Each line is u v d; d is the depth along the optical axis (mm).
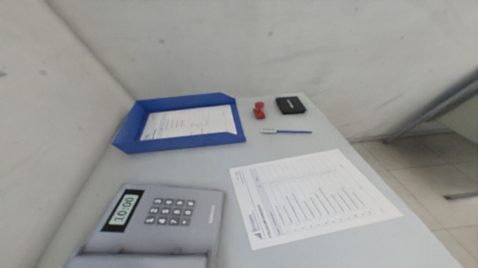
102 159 445
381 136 1257
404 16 503
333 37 539
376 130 1170
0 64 289
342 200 323
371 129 1148
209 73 612
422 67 692
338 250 266
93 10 414
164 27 464
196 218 290
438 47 613
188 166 409
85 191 375
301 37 528
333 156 402
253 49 547
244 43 527
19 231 273
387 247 264
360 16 490
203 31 483
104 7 411
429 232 276
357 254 260
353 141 1286
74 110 411
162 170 405
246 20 469
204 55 548
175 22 456
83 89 450
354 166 377
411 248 261
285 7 451
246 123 518
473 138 818
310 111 542
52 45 387
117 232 253
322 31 518
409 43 586
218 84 662
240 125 507
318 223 296
